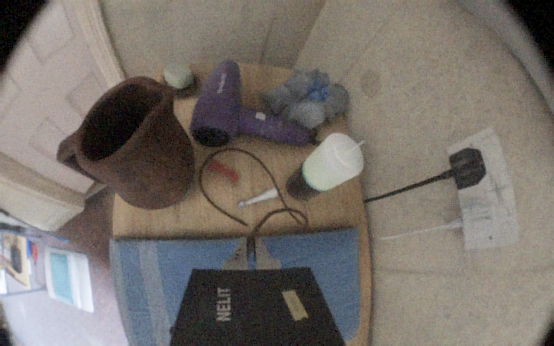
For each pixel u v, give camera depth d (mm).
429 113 200
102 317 610
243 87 345
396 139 286
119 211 223
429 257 216
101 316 609
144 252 205
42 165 311
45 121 227
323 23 438
